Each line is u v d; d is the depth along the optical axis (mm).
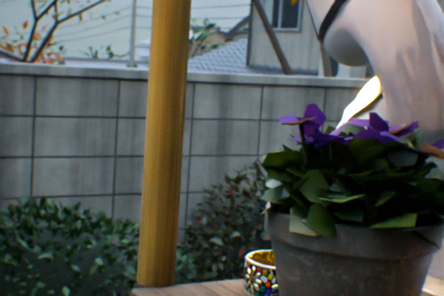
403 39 704
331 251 570
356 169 614
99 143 4013
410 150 601
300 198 587
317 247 574
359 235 564
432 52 709
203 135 4269
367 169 595
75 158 3968
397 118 721
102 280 3346
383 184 569
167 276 737
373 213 572
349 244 566
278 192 612
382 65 711
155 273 733
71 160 3960
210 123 4278
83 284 3302
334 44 766
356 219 559
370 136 606
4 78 3763
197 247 4028
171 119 717
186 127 4217
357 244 565
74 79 3912
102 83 3978
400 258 573
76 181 3986
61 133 3919
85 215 3671
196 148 4261
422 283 611
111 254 3204
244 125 4374
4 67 3742
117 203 4100
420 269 594
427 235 581
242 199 4431
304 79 4490
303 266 590
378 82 770
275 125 4463
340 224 568
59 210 3968
